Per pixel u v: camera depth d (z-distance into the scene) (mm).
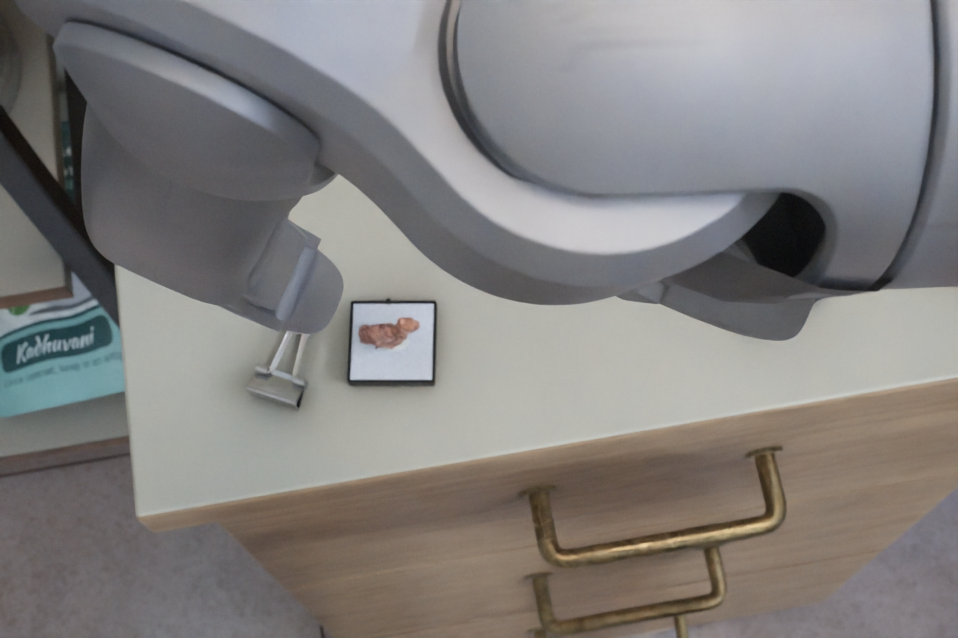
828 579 1056
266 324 359
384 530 658
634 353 531
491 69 169
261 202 245
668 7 168
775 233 221
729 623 1246
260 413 528
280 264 334
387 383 525
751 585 1019
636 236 175
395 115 173
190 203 246
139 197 249
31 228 908
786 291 195
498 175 174
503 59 168
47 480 1307
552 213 174
